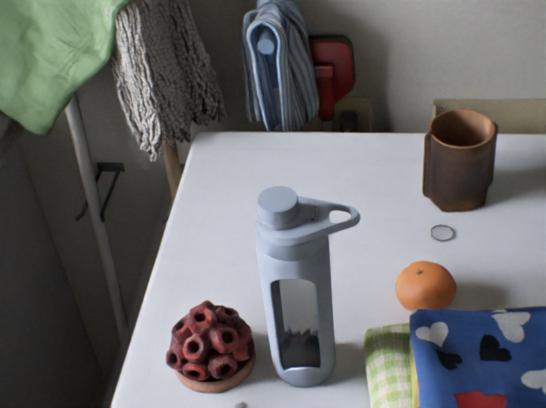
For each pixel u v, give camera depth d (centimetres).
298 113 135.4
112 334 196.3
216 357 96.6
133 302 187.4
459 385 87.8
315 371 96.1
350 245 113.9
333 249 113.6
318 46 134.7
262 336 104.3
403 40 134.7
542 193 117.7
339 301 107.1
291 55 130.7
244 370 98.8
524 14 129.1
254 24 124.5
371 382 94.7
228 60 141.4
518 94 138.8
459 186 113.1
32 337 167.5
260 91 129.5
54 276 177.2
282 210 81.9
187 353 96.1
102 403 216.4
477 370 90.3
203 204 122.2
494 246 111.5
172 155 142.6
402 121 145.3
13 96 130.9
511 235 112.6
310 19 134.3
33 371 168.4
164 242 117.7
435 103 141.5
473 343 93.5
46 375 174.5
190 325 96.8
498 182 120.1
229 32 137.8
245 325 100.0
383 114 144.9
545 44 132.0
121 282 183.4
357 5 131.6
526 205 116.3
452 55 135.4
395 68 138.4
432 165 113.7
